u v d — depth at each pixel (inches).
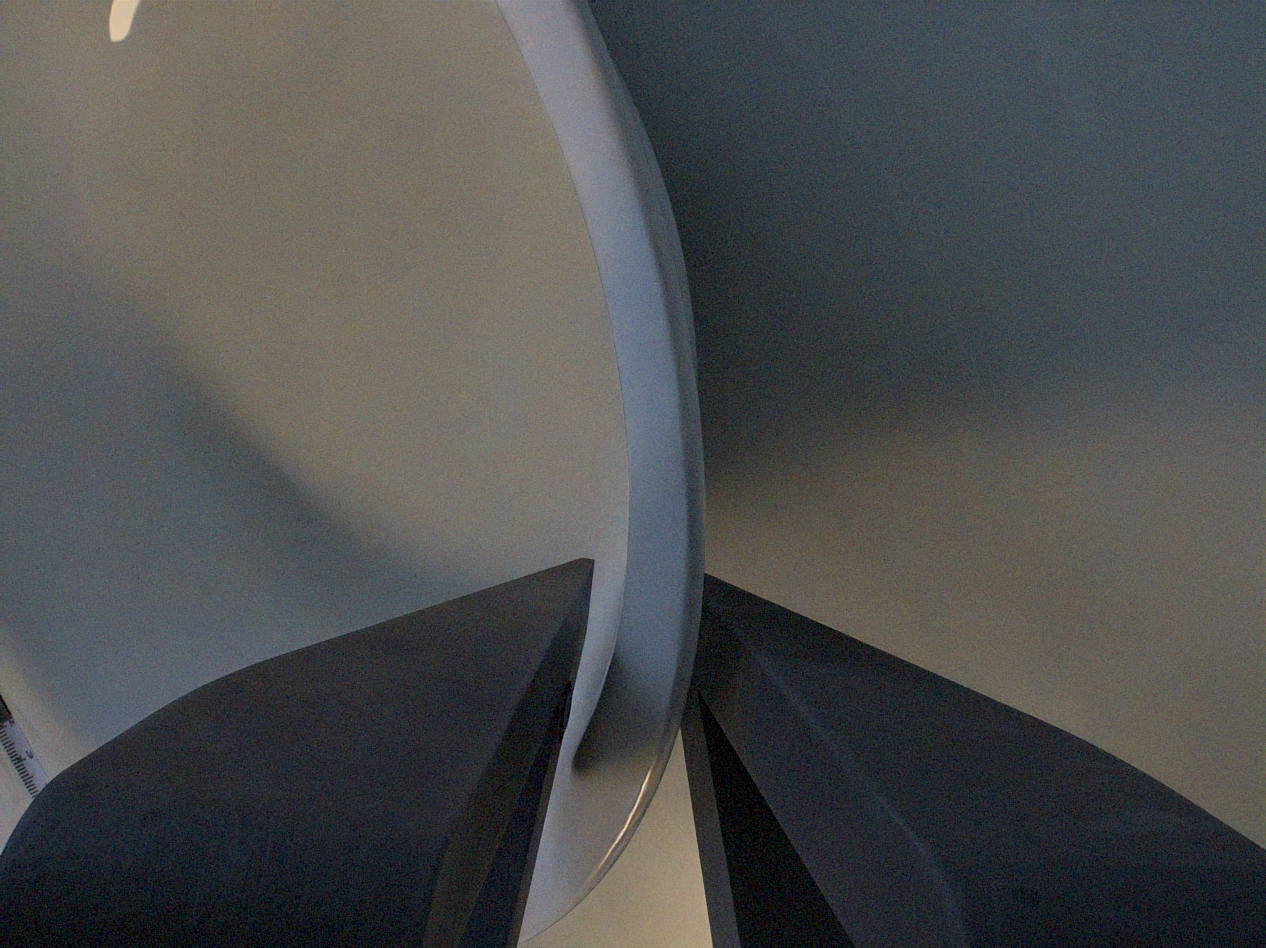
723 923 3.71
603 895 7.24
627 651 3.81
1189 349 4.14
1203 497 4.29
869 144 4.57
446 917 2.10
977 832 2.23
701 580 3.44
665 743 3.74
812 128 4.68
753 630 3.78
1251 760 4.53
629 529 3.71
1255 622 4.34
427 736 2.48
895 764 2.59
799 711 2.96
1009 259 4.40
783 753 3.09
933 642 5.19
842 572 5.34
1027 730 2.90
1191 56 3.82
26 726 11.90
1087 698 4.84
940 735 2.82
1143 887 2.07
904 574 5.15
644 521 3.54
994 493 4.77
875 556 5.21
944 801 2.38
